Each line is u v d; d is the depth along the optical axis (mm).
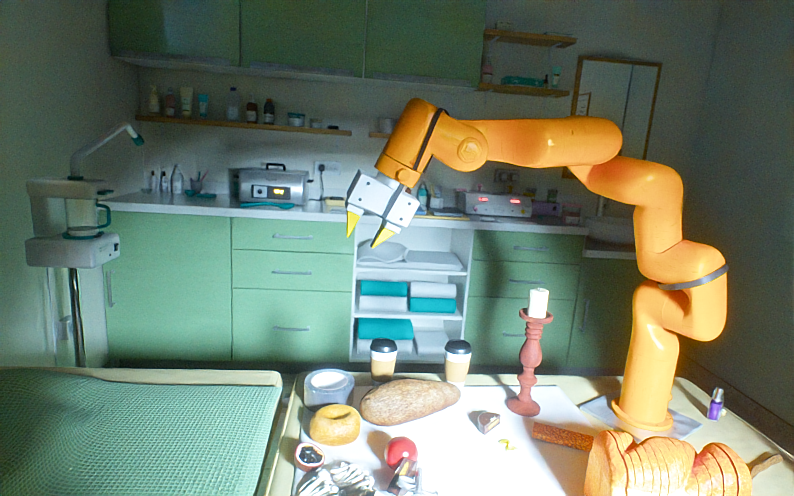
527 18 2707
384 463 856
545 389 1167
